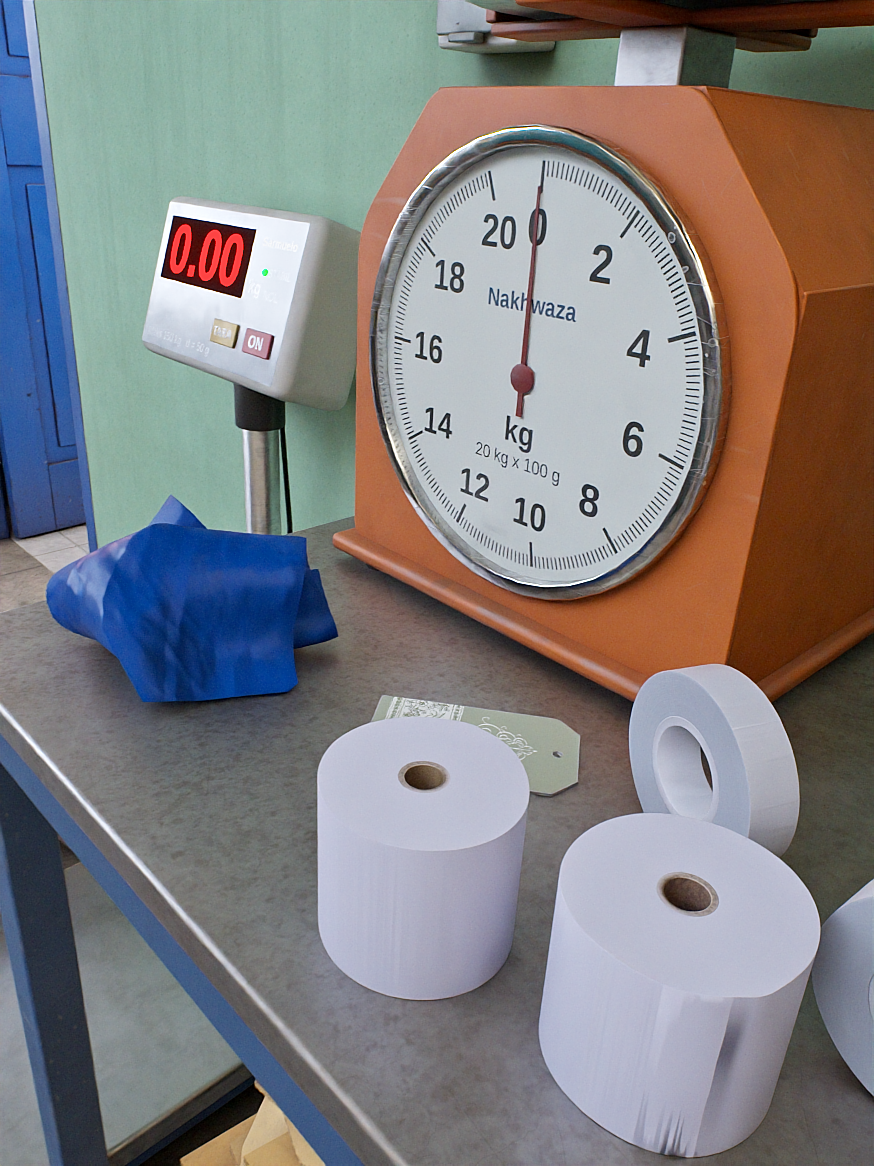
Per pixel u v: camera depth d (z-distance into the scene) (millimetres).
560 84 698
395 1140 237
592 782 375
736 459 362
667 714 330
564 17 466
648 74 415
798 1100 253
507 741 396
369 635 478
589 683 445
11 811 488
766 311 338
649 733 343
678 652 406
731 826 301
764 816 293
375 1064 256
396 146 838
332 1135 277
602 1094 239
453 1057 259
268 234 819
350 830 258
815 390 359
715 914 235
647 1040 224
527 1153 235
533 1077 255
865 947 244
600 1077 237
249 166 1008
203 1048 992
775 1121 247
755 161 340
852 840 351
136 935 1126
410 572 514
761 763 293
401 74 812
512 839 265
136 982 1065
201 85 1035
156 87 1103
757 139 347
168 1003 1041
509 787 278
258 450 949
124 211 1236
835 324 352
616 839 259
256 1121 693
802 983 224
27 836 500
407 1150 235
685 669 325
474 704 423
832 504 411
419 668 450
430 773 287
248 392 918
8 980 1059
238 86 986
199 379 1205
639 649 422
